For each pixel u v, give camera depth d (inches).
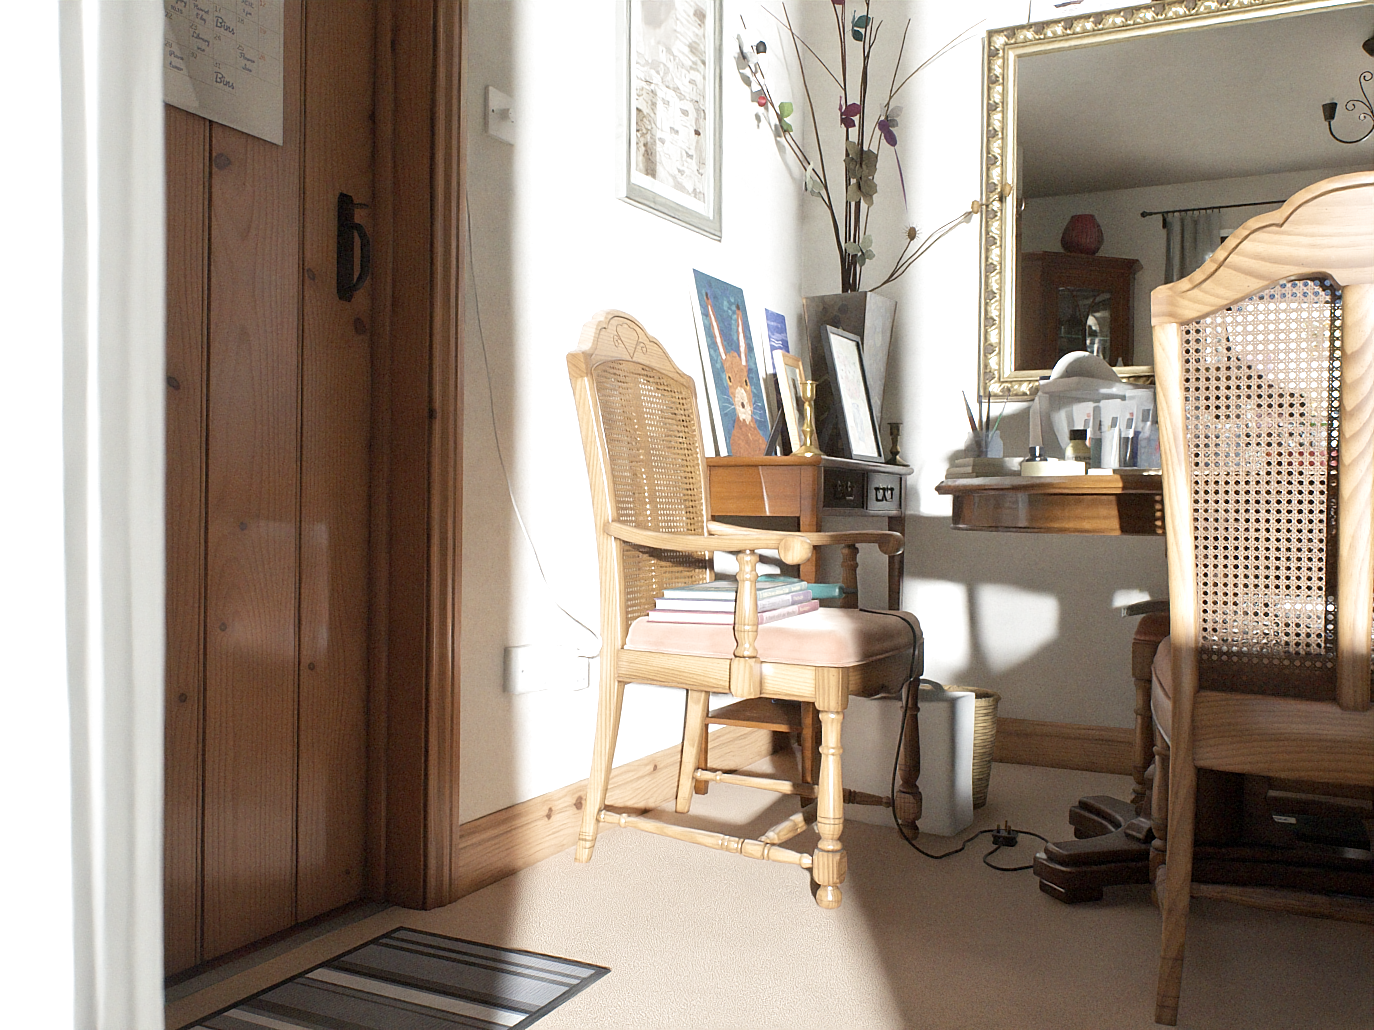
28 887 13.48
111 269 11.88
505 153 86.86
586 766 98.06
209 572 68.81
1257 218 59.44
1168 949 63.56
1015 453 129.25
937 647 132.97
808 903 81.89
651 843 96.16
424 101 79.36
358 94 79.31
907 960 71.68
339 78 77.71
